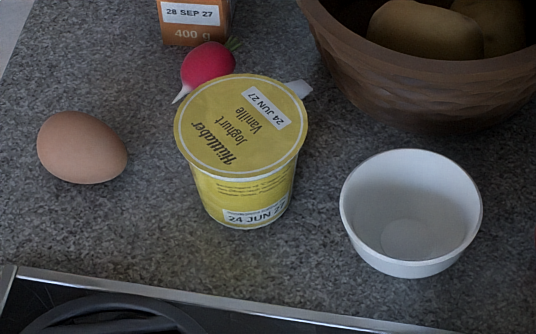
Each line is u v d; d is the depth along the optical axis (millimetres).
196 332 631
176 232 697
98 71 771
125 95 758
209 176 647
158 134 738
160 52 777
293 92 664
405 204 683
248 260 683
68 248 696
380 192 680
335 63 702
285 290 670
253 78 672
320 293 667
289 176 665
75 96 761
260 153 641
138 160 728
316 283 671
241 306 659
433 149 718
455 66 638
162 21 760
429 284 666
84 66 775
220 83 671
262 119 654
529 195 695
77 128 690
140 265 686
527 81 675
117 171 704
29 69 777
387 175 675
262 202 667
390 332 644
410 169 674
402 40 669
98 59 777
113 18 797
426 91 666
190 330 632
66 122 691
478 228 634
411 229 680
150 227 700
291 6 793
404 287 666
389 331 644
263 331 651
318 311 654
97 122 699
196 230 697
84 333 636
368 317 657
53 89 765
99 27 794
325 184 709
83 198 715
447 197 672
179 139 651
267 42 775
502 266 669
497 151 714
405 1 681
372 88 689
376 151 720
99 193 716
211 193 666
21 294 674
